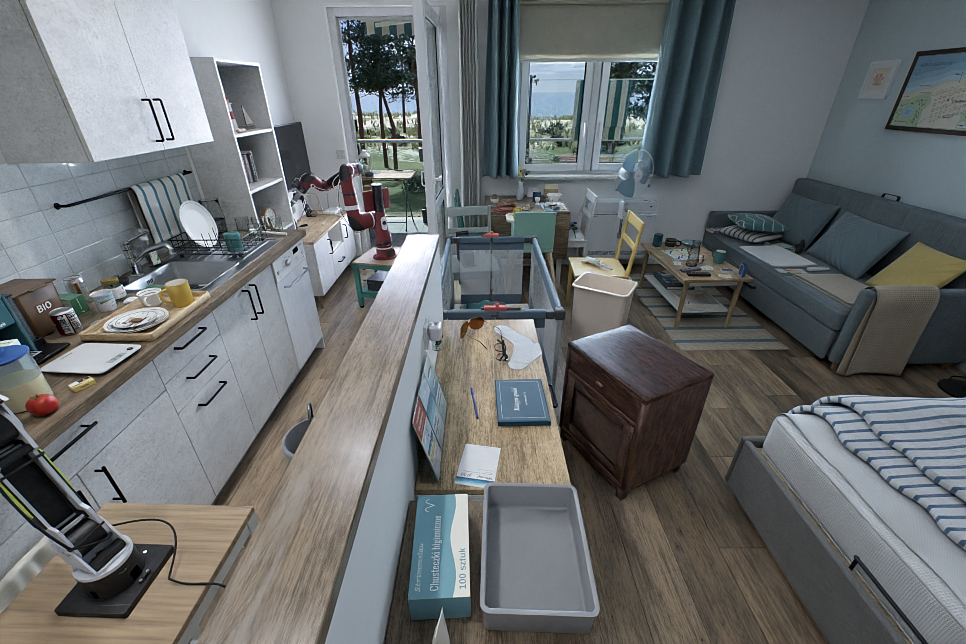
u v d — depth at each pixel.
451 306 3.219
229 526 0.982
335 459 0.681
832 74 3.771
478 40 3.655
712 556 1.721
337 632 0.523
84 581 0.796
